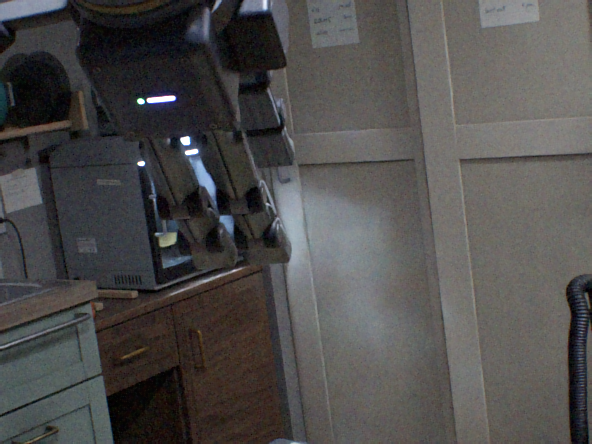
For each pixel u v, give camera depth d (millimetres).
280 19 483
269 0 467
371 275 3191
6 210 3106
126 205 3036
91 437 2596
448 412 3127
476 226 2925
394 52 3002
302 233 3294
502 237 2888
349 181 3170
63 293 2501
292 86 3216
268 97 575
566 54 2691
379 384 3253
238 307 3226
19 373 2438
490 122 2842
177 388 3061
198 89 461
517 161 2821
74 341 2558
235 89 486
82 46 449
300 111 3218
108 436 2630
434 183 2963
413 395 3192
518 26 2747
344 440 3369
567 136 2724
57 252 3247
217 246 562
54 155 3157
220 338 3166
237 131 508
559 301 2832
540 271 2846
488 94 2829
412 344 3158
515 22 2748
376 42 3028
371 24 3025
